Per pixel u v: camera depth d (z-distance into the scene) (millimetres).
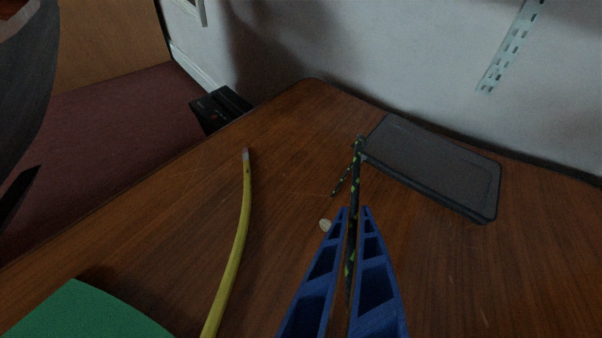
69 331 129
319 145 262
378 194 209
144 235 149
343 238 67
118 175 535
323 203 185
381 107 428
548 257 177
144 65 880
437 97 367
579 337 153
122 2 748
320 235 159
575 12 252
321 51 447
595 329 157
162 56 949
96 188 515
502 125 334
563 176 263
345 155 257
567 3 253
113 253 144
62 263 143
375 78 409
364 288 57
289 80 535
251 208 166
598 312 163
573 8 251
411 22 344
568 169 309
